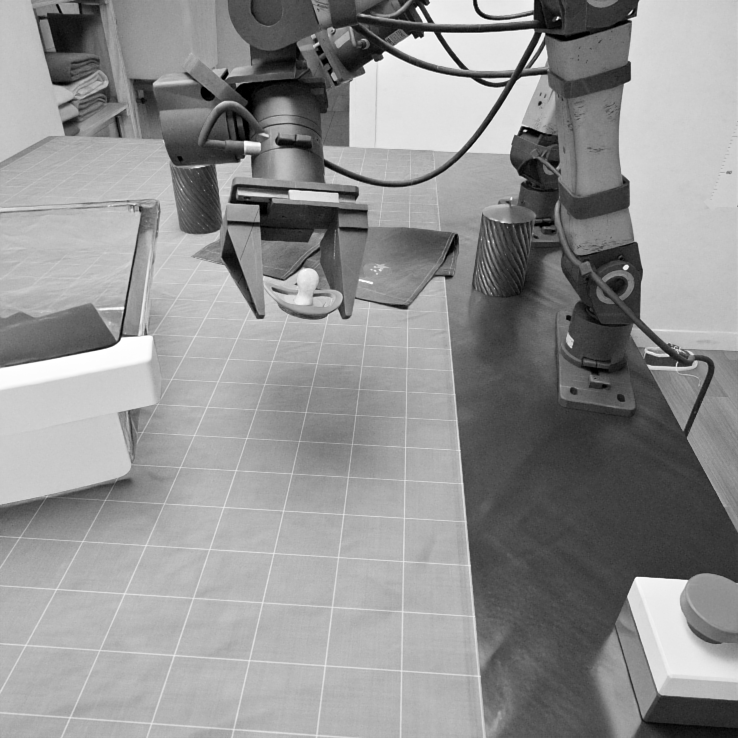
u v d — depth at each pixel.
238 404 0.627
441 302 0.811
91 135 2.971
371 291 0.821
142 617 0.430
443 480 0.546
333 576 0.462
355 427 0.602
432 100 1.707
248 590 0.450
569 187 0.579
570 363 0.684
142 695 0.387
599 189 0.560
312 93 0.527
